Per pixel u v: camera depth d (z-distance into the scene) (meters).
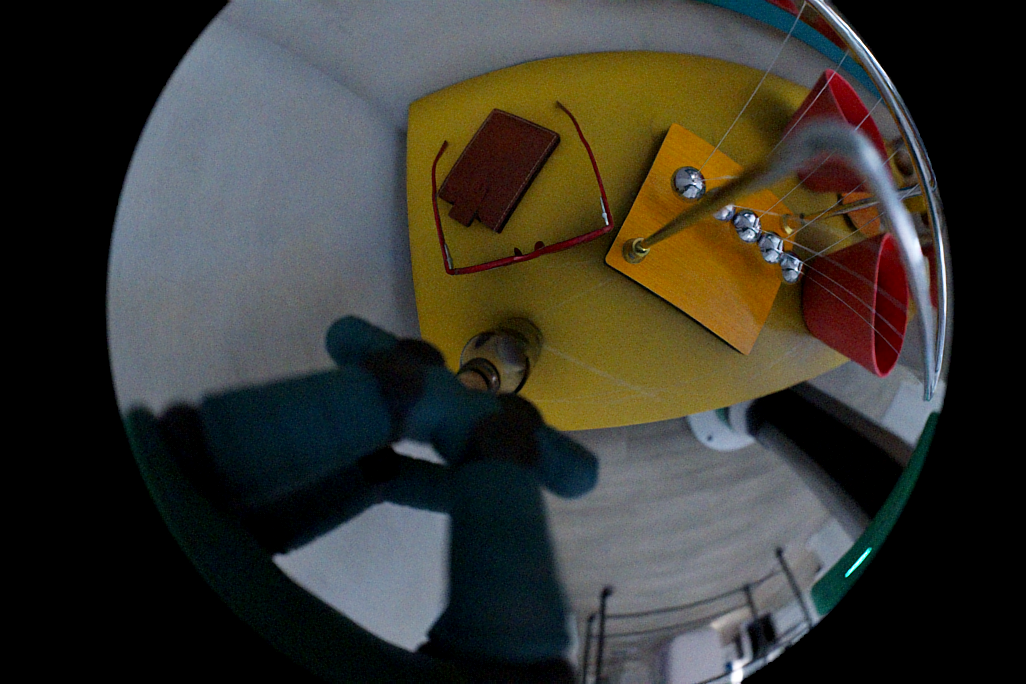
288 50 0.068
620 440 0.736
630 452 0.733
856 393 0.477
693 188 0.112
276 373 0.105
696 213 0.059
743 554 0.637
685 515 0.704
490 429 0.053
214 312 0.065
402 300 0.250
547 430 0.064
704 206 0.054
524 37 0.147
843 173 0.074
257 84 0.059
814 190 0.126
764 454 0.624
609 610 0.821
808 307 0.135
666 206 0.151
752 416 0.501
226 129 0.051
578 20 0.127
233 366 0.075
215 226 0.063
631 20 0.120
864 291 0.064
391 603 0.105
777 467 0.607
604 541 0.779
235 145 0.063
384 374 0.050
